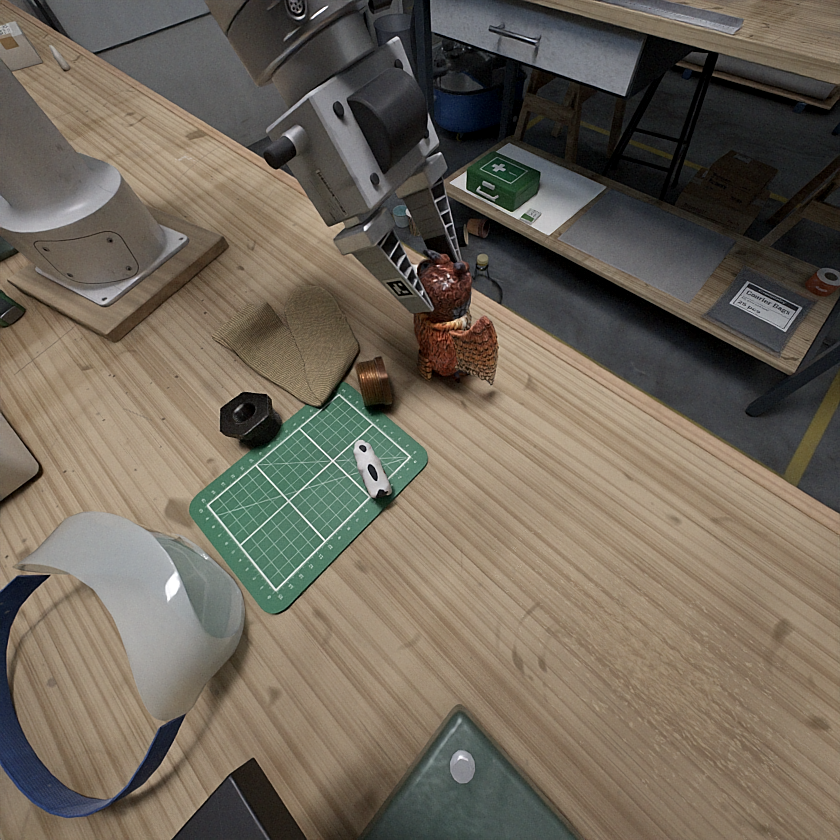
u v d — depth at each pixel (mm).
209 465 335
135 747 245
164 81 1845
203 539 305
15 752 237
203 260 449
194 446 344
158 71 1809
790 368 1175
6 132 308
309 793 232
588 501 311
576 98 1630
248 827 108
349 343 381
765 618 268
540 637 267
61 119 635
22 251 395
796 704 245
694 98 1492
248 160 564
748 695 248
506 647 265
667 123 2262
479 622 272
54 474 335
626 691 251
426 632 270
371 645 267
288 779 235
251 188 528
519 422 346
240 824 108
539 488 317
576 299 1627
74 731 249
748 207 1615
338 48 183
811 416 1338
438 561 292
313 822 226
